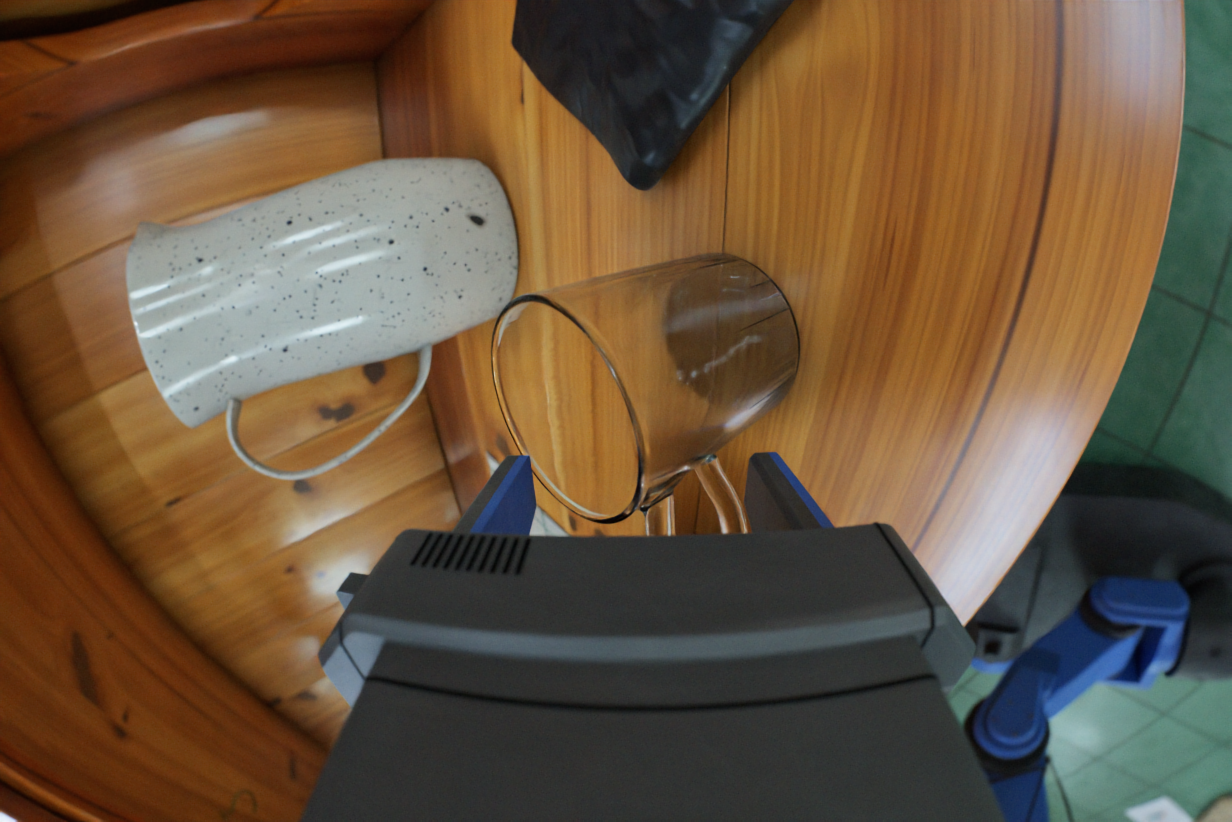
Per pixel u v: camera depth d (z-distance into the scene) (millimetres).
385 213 177
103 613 190
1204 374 366
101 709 130
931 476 120
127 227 197
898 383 119
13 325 132
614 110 135
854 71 89
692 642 52
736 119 121
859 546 66
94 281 188
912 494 127
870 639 51
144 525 274
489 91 201
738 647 52
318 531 438
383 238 178
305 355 179
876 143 95
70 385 191
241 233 142
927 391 113
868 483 139
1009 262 82
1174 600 330
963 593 121
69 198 144
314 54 230
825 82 96
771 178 122
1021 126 65
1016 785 309
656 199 158
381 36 238
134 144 173
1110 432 560
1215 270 299
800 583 60
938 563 127
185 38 118
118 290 208
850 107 95
